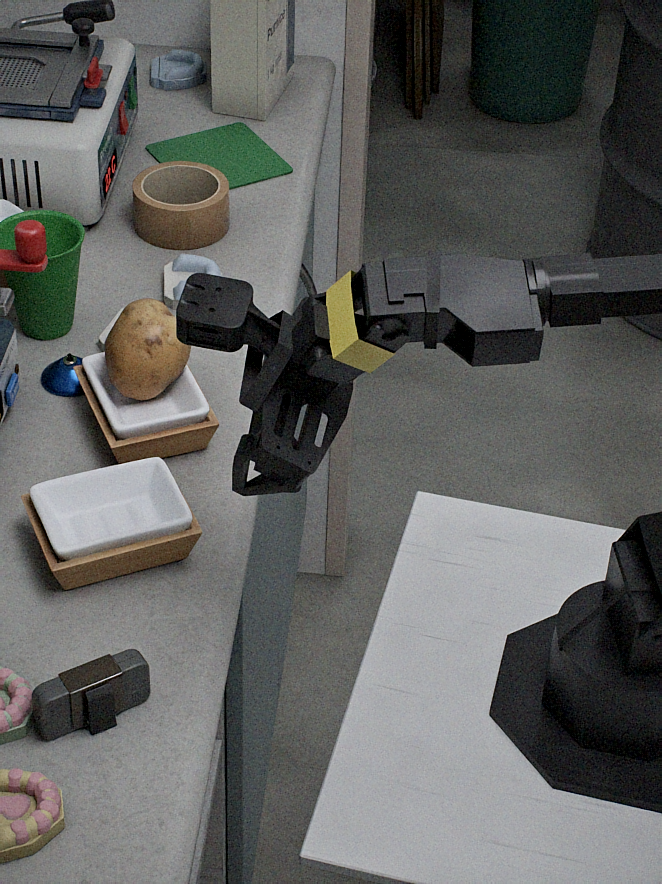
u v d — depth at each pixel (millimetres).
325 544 2601
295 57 2082
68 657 1287
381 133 3750
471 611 1456
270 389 1143
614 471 2854
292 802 2292
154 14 2073
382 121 3793
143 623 1317
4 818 1153
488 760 1328
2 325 1501
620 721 1300
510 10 3630
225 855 1873
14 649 1292
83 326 1626
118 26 2087
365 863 1250
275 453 1134
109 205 1800
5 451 1476
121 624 1315
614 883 1243
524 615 1454
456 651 1418
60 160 1699
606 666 1298
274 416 1151
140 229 1745
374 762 1323
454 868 1248
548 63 3696
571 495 2802
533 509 2772
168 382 1476
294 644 2520
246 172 1856
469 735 1347
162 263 1716
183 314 1129
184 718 1242
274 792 2304
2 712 1212
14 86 1763
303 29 2066
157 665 1282
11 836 1132
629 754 1320
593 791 1298
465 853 1259
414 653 1415
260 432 1174
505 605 1463
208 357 1592
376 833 1271
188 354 1477
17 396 1538
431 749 1335
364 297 1104
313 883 2192
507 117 3797
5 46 1824
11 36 1820
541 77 3718
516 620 1449
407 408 2975
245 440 1182
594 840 1272
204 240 1736
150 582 1352
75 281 1580
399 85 3929
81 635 1305
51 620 1317
